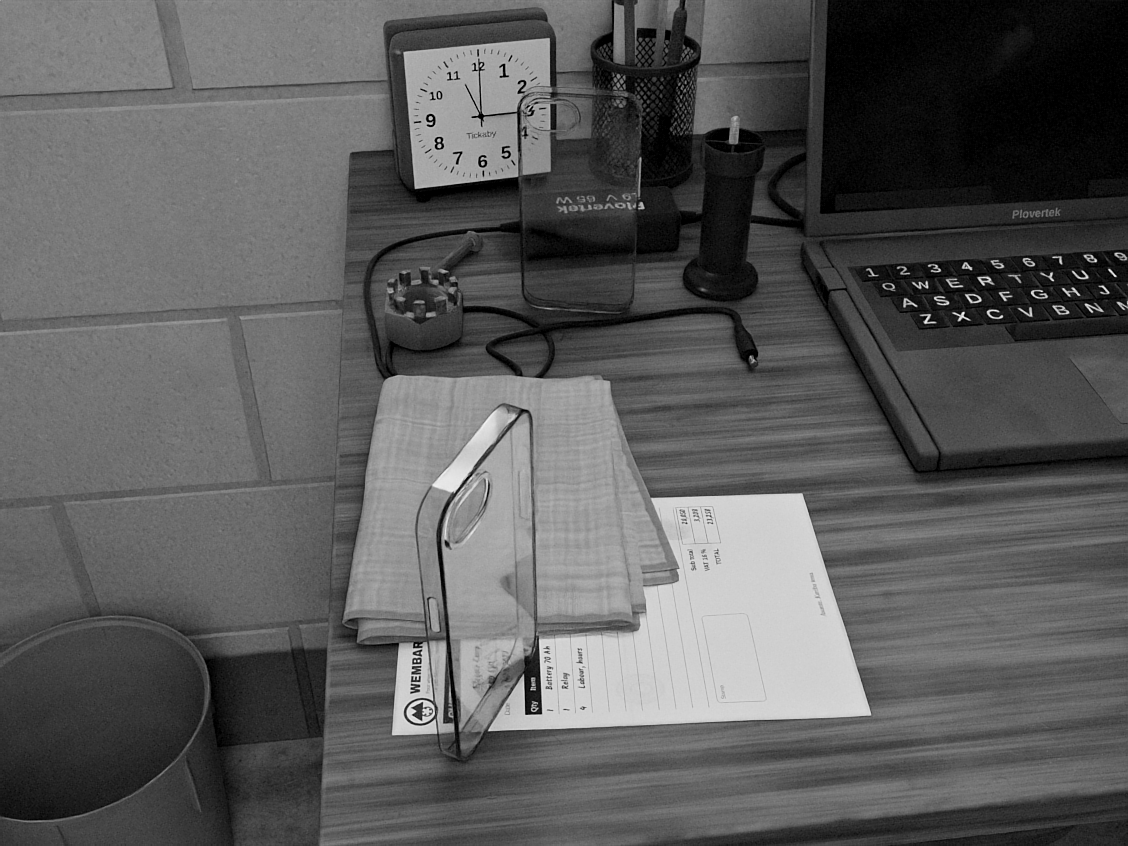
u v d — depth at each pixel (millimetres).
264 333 1075
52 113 931
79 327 1053
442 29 844
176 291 1039
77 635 1220
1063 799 499
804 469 661
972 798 496
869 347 727
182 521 1199
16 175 958
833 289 780
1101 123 818
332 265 1042
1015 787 500
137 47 908
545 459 654
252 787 1377
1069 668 551
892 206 820
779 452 673
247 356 1090
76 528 1188
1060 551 611
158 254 1016
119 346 1067
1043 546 614
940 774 505
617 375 731
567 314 784
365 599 568
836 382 726
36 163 954
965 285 781
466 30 843
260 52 921
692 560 605
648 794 497
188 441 1139
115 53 909
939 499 642
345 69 937
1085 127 818
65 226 990
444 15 866
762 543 615
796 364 740
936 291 775
